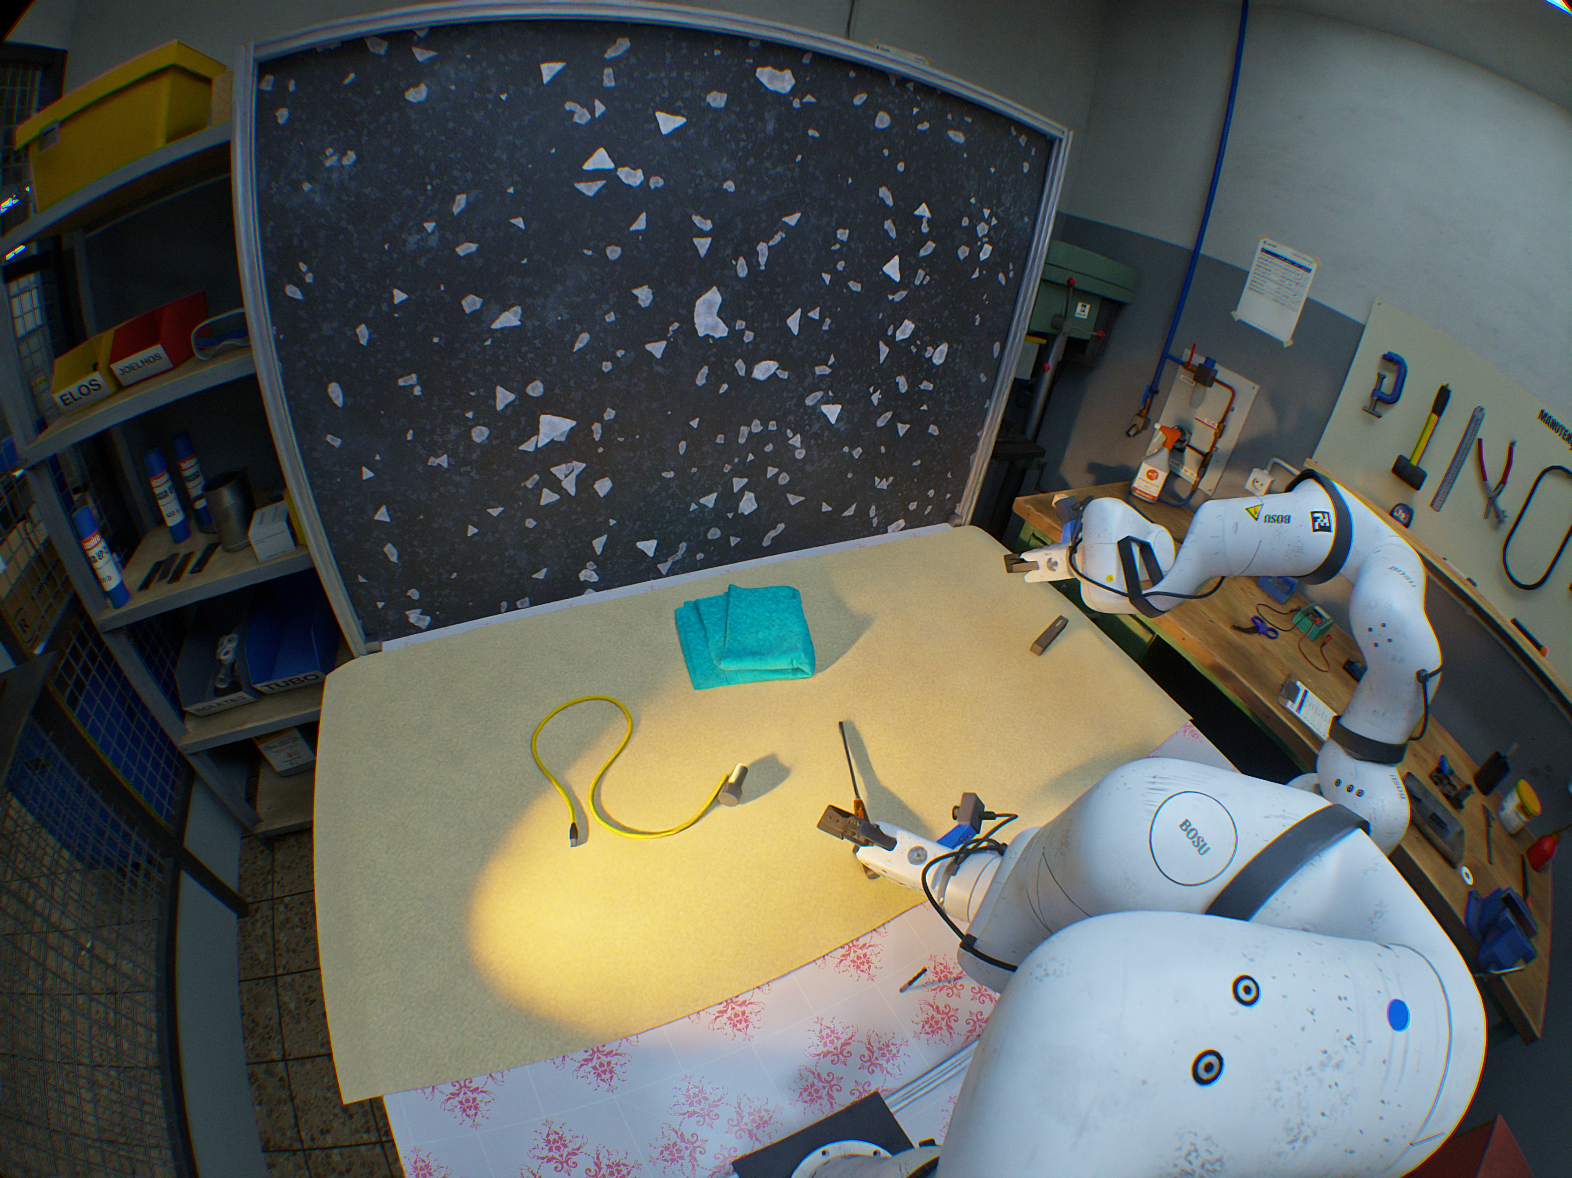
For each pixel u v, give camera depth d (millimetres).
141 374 559
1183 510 1686
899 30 1101
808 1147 438
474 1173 359
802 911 686
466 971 544
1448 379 801
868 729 941
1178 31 1024
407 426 745
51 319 421
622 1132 441
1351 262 955
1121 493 1684
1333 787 420
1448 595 945
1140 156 1412
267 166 394
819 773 862
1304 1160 58
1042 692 1055
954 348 1169
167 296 664
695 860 724
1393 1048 62
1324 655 1142
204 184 576
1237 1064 76
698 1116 470
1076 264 1433
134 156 301
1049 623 1231
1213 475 1604
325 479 712
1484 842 647
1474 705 881
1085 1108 81
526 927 608
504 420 828
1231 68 959
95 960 638
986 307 1134
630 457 985
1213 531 501
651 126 640
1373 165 746
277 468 1087
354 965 503
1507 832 654
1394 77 516
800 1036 559
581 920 631
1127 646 1314
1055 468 2223
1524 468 645
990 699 1026
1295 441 1317
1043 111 1437
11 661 367
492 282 685
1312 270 1078
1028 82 1341
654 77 589
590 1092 470
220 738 947
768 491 1183
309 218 479
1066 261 1409
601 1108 458
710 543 1194
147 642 1034
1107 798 204
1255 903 146
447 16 380
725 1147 445
